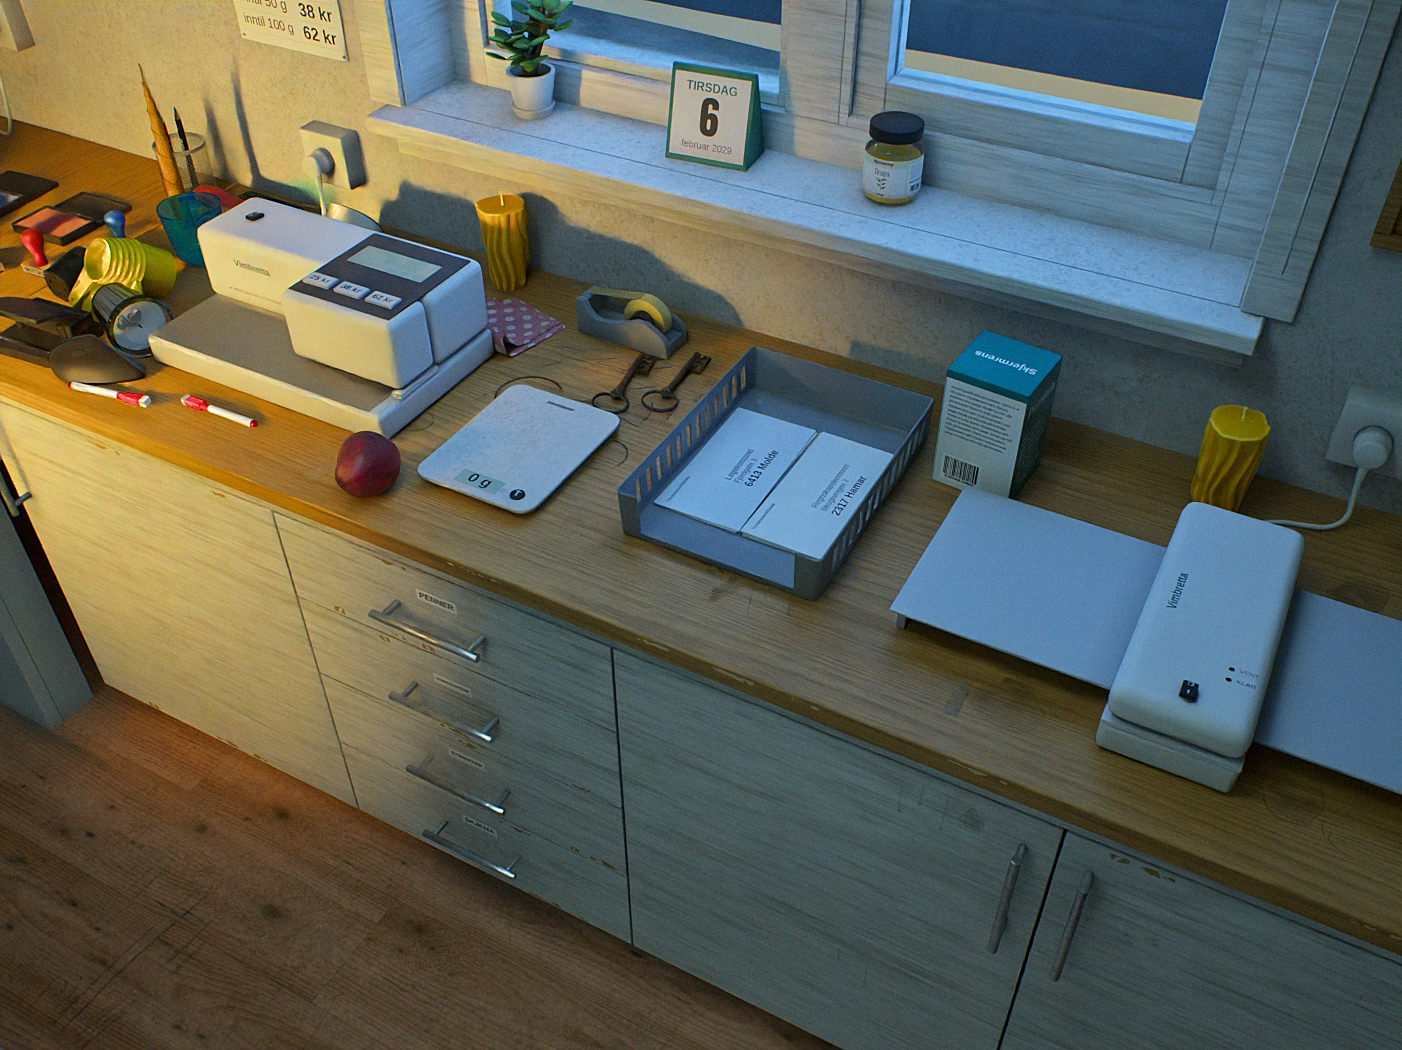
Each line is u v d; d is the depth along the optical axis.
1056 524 1.427
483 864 1.793
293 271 1.668
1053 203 1.614
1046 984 1.384
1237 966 1.220
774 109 1.730
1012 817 1.250
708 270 1.786
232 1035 1.782
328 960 1.870
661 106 1.809
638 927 1.761
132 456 1.668
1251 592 1.279
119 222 1.918
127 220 2.050
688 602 1.385
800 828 1.435
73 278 1.831
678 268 1.810
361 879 1.975
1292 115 1.421
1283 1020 1.234
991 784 1.220
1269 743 1.188
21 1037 1.778
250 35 1.939
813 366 1.629
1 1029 1.787
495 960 1.872
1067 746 1.236
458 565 1.435
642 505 1.497
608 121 1.836
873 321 1.704
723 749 1.417
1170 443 1.597
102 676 2.159
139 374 1.698
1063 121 1.561
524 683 1.534
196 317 1.740
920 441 1.580
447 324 1.630
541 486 1.508
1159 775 1.209
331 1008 1.813
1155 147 1.527
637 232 1.807
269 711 1.923
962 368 1.446
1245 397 1.513
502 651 1.516
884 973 1.528
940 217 1.615
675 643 1.338
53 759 2.151
